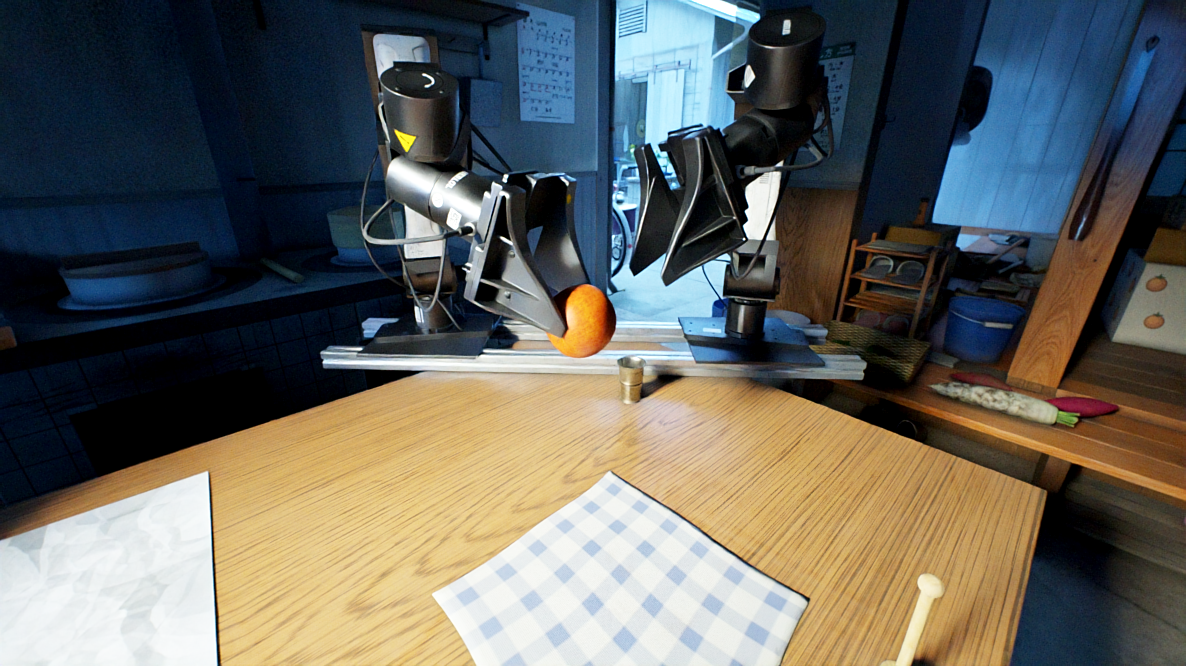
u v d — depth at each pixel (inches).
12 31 49.99
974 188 166.51
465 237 15.49
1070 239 53.93
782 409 24.94
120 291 46.85
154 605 14.28
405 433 23.01
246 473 20.22
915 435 66.06
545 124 98.59
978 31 107.62
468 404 25.60
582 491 19.04
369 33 21.74
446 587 14.83
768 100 14.99
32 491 41.04
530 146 97.53
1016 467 61.80
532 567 15.53
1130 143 49.78
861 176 69.80
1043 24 144.57
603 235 119.40
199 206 64.25
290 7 65.09
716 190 14.81
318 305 52.78
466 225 14.30
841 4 66.26
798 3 70.34
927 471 20.11
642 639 13.25
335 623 13.78
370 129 76.12
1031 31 146.82
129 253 50.26
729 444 22.01
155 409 44.91
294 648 13.10
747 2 170.57
